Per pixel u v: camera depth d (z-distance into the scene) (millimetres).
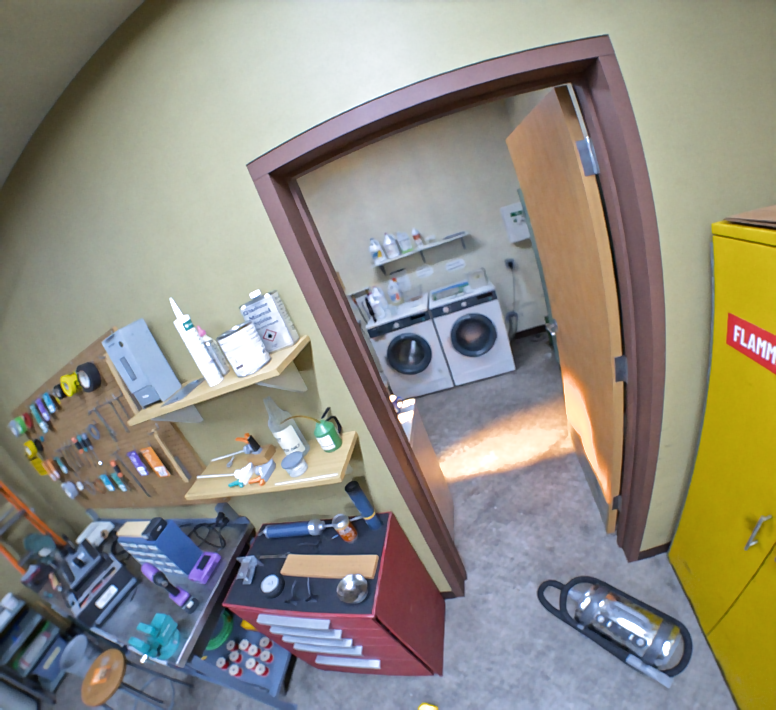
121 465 1479
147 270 957
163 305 1011
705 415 842
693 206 639
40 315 1131
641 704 768
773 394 519
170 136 744
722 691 643
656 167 620
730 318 635
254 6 556
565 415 2572
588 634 1031
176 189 821
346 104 679
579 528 1666
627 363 1029
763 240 451
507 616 1399
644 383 952
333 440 1047
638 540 1243
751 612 576
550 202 1240
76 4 425
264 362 847
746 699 522
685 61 468
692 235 674
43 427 1435
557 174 1030
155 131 738
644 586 1192
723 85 466
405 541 1316
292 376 1009
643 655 829
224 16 570
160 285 977
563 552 1584
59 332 1156
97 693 919
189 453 1304
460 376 3604
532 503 1979
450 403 3449
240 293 955
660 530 1201
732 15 373
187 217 859
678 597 1052
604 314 1053
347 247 3927
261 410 1152
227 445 1269
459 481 2431
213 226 866
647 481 1074
